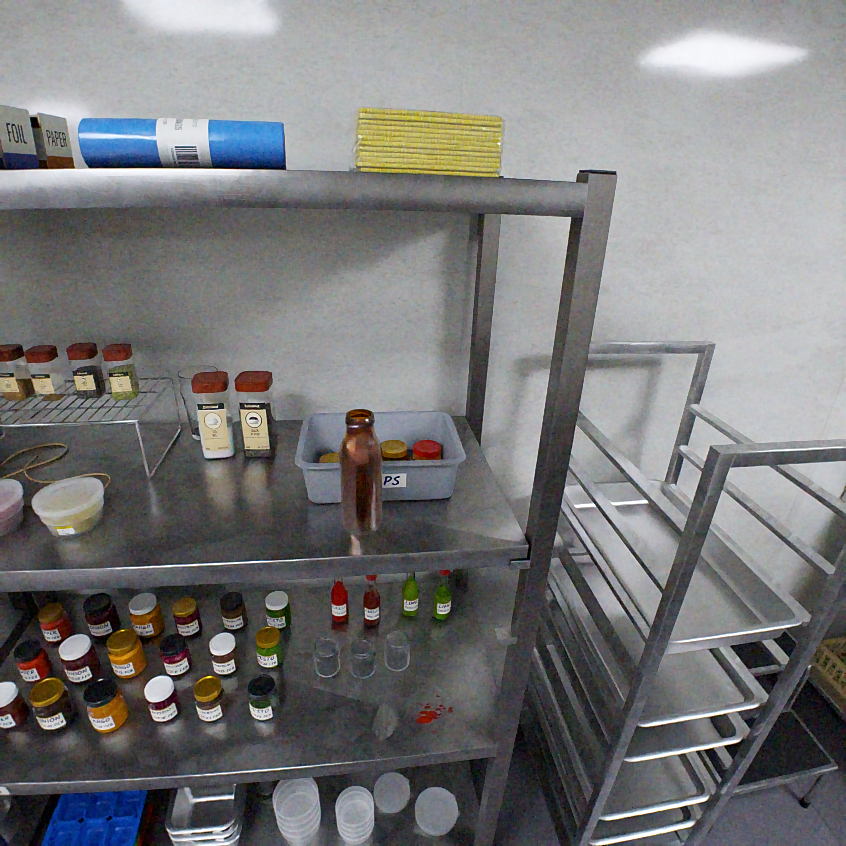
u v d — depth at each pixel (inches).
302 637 50.35
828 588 34.48
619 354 51.12
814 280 50.61
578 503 53.16
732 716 43.59
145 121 22.71
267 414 39.42
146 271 41.64
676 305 49.68
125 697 43.06
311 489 34.62
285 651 48.69
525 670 37.00
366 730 41.69
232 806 47.11
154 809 52.00
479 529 33.41
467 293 46.33
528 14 37.50
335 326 45.94
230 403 47.63
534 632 35.32
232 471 38.86
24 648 43.14
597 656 44.11
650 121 42.02
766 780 55.27
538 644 56.75
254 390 38.31
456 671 47.41
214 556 29.96
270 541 31.48
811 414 58.07
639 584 42.83
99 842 46.35
